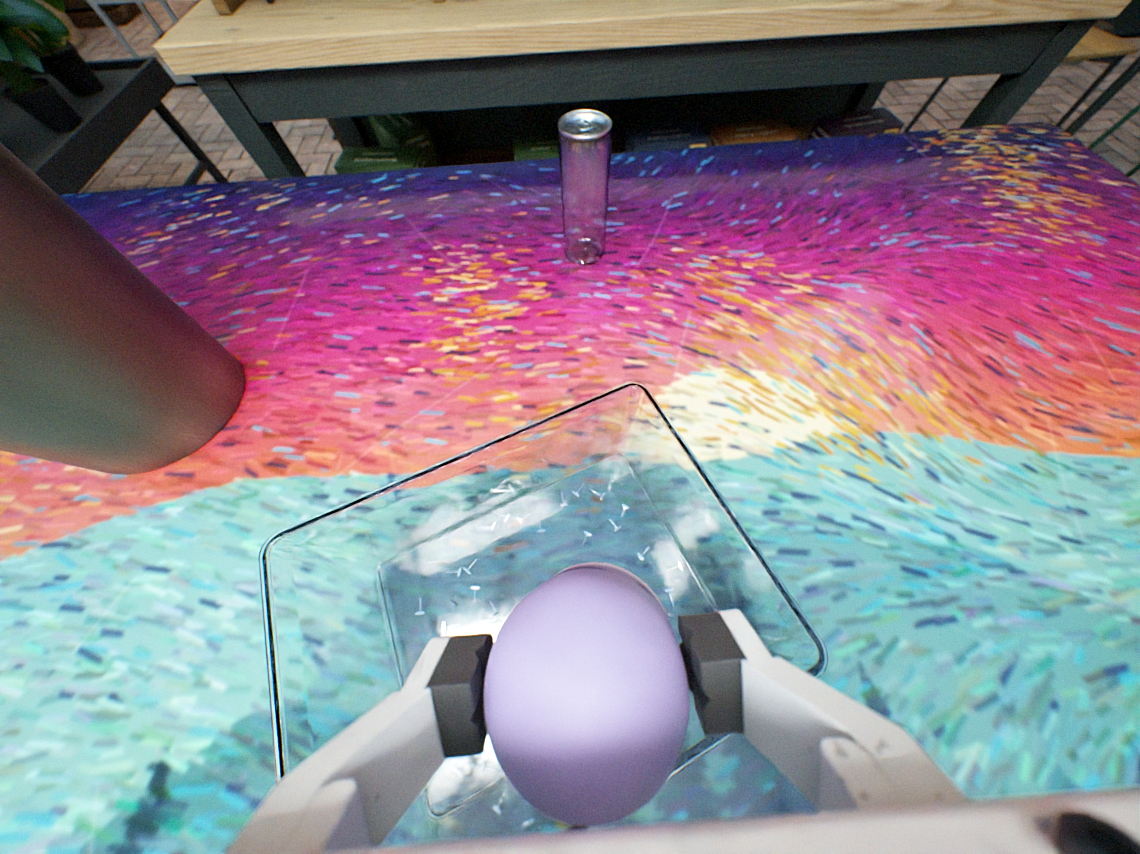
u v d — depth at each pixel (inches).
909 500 13.22
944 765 9.91
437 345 16.91
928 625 11.42
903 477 13.62
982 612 11.56
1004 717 10.36
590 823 2.46
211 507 13.59
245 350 16.99
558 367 16.21
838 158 23.27
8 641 11.69
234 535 13.10
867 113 33.20
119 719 10.71
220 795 9.91
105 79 54.94
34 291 9.13
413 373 16.21
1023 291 17.77
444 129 39.12
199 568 12.60
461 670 2.99
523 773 2.45
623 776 2.35
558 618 2.81
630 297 18.07
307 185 23.00
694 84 24.61
